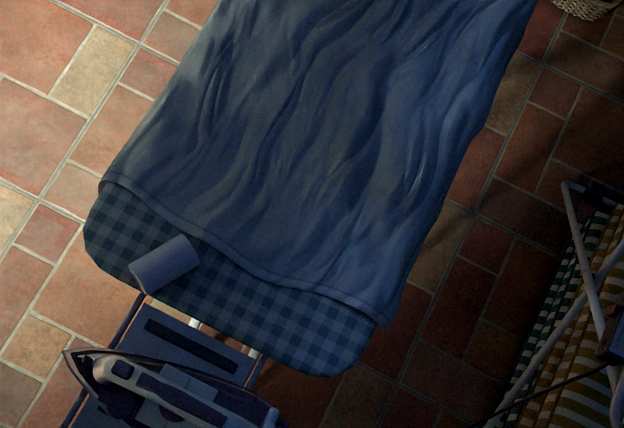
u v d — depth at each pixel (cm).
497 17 130.1
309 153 121.3
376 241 118.4
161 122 119.4
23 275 203.1
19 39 220.4
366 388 204.2
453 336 210.3
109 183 117.0
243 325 113.3
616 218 196.3
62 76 218.9
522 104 231.4
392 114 124.5
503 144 227.2
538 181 225.1
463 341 210.2
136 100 219.1
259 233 117.0
